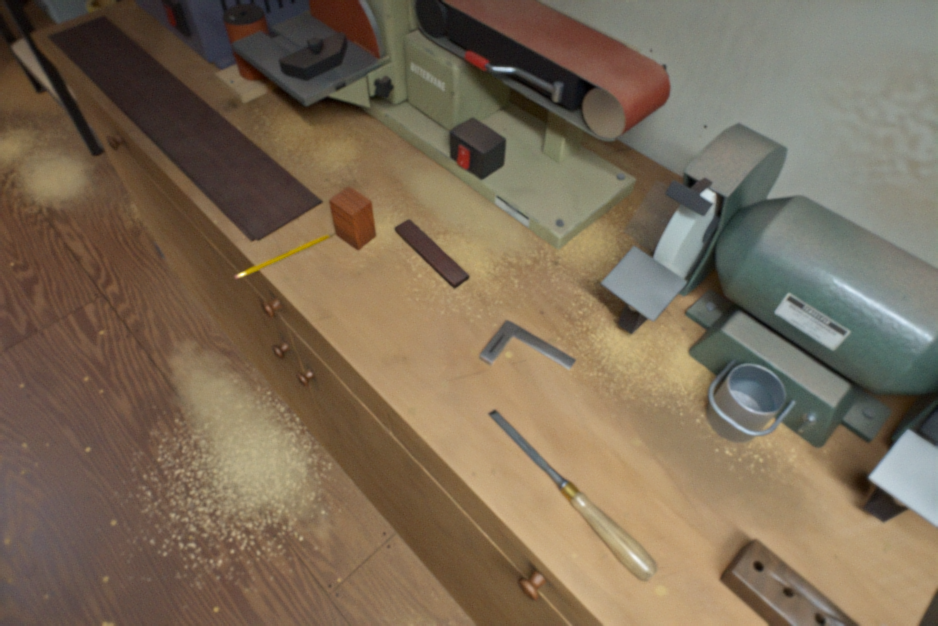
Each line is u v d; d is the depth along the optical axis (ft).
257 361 5.347
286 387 4.914
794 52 2.718
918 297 2.047
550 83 2.830
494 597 3.420
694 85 3.168
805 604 2.029
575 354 2.770
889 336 2.067
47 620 4.626
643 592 2.169
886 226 2.836
